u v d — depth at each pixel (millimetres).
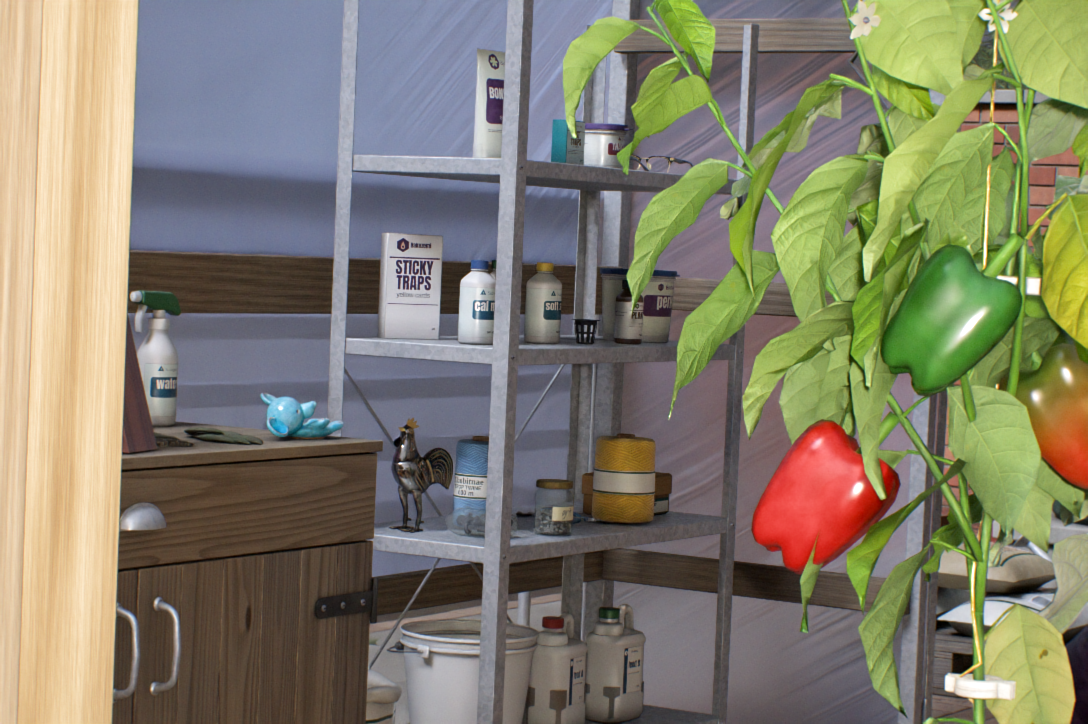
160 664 4005
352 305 5399
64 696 1263
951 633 7612
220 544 4109
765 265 1652
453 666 5186
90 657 1277
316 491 4310
